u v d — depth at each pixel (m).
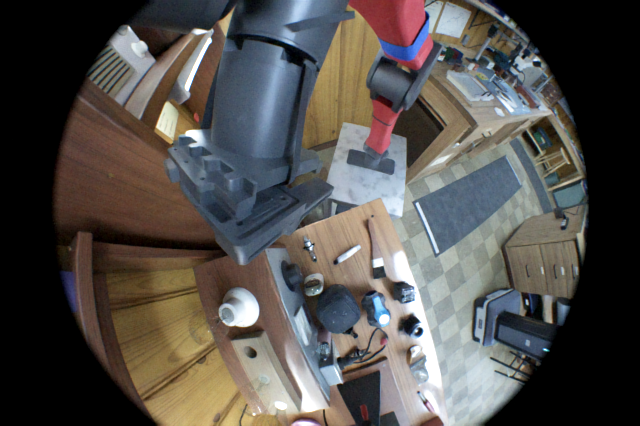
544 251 0.519
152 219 0.151
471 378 0.683
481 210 1.178
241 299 0.244
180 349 0.214
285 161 0.081
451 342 0.875
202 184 0.051
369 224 0.455
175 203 0.151
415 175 1.027
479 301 0.891
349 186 0.558
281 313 0.251
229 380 0.278
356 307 0.304
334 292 0.330
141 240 0.180
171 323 0.233
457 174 1.306
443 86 0.493
